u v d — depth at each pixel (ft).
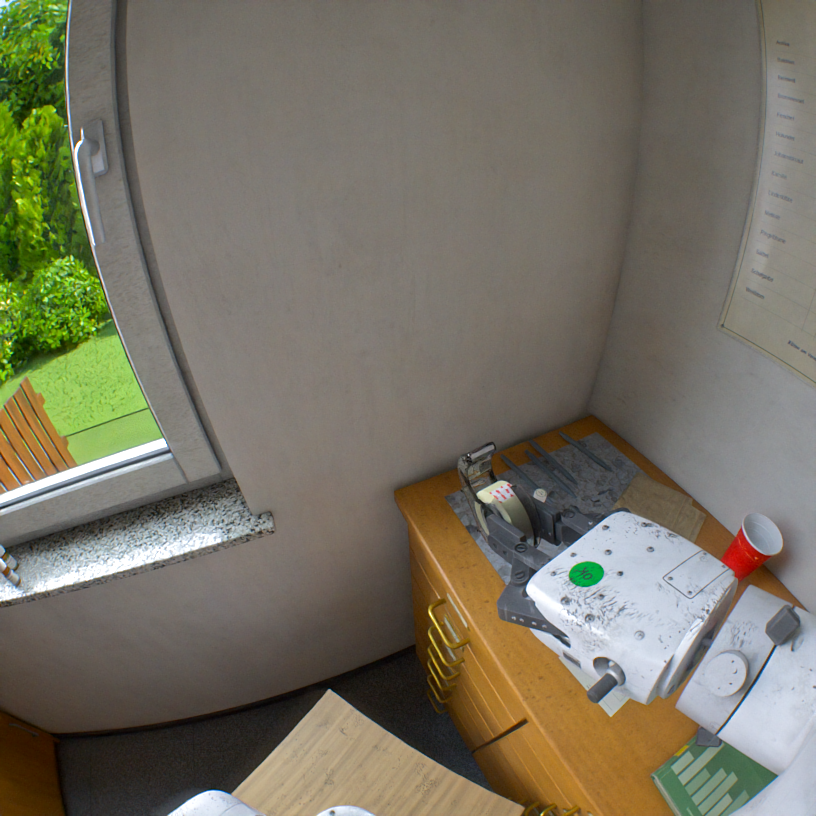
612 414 2.444
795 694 0.240
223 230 1.076
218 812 0.569
